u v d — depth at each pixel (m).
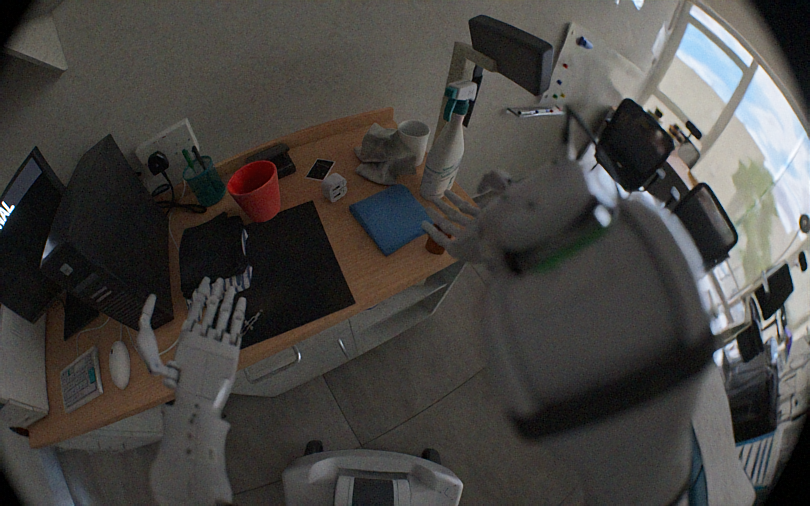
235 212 0.522
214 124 0.465
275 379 0.668
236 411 0.904
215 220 0.489
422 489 0.561
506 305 0.107
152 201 0.418
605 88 1.159
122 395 0.282
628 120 1.107
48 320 0.276
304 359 0.642
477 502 0.781
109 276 0.221
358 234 0.516
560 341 0.081
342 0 0.376
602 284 0.073
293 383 0.837
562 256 0.098
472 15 0.523
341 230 0.518
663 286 0.054
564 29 0.652
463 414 0.998
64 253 0.140
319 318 0.425
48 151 0.156
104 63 0.167
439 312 1.232
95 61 0.146
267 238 0.491
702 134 1.135
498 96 0.885
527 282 0.106
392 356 1.112
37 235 0.156
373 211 0.534
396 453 0.710
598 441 0.066
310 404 0.973
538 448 0.906
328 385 1.024
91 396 0.239
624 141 1.236
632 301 0.062
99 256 0.205
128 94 0.262
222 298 0.417
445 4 0.469
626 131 1.171
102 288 0.220
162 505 0.081
